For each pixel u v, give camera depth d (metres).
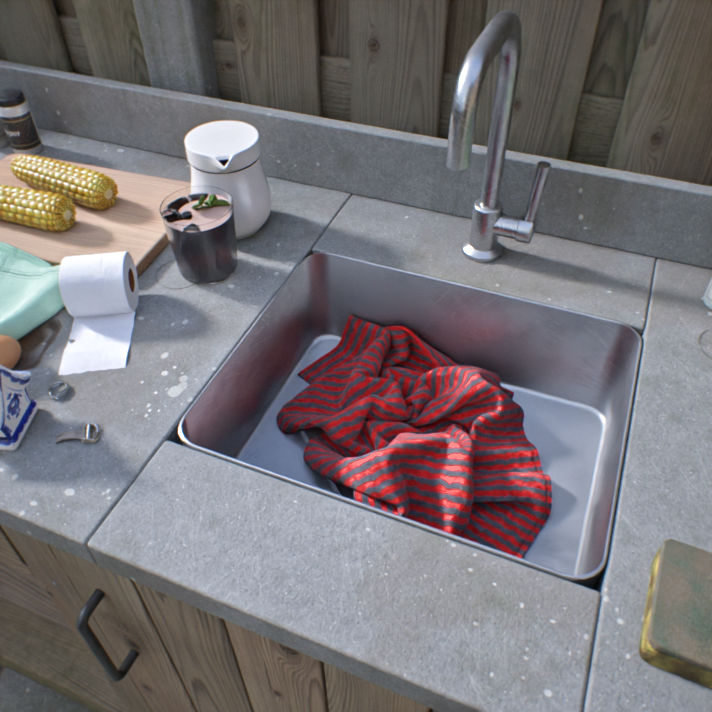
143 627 0.775
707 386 0.713
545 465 0.822
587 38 0.805
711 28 0.750
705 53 0.768
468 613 0.544
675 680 0.505
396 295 0.889
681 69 0.788
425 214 0.950
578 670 0.512
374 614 0.545
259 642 0.655
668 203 0.818
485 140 0.938
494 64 0.866
